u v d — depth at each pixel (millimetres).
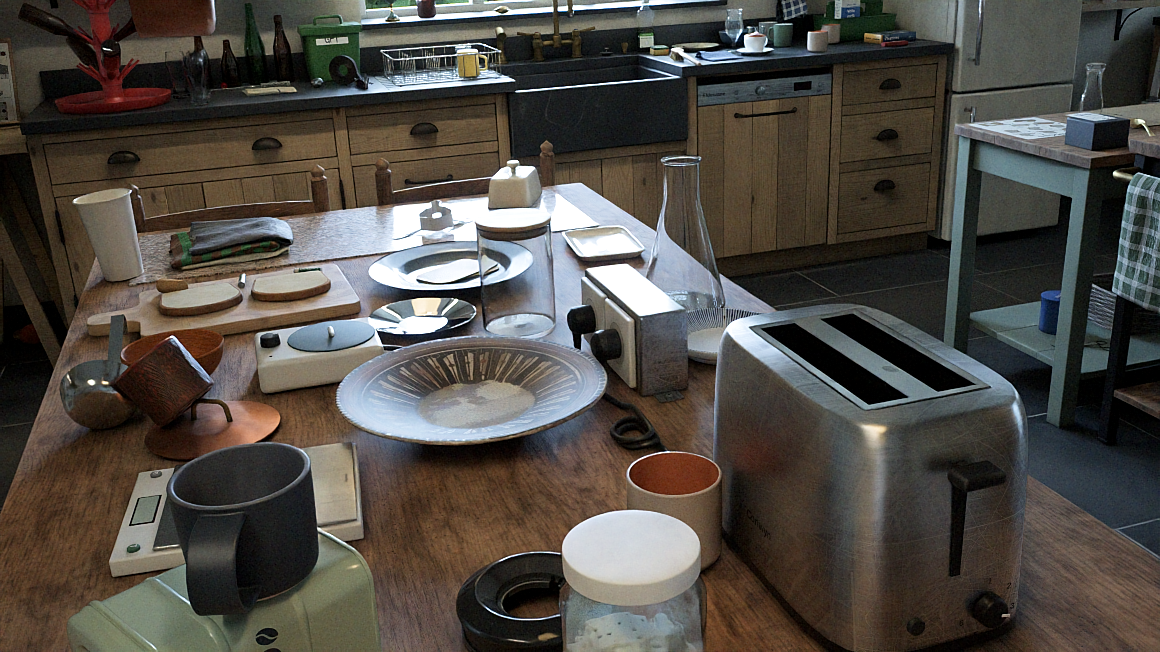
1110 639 803
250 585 682
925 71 4544
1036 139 3124
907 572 751
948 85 4635
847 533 751
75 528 1021
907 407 750
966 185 3402
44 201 3648
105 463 1147
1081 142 2980
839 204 4620
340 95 3808
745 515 890
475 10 4733
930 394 766
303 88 4028
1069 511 974
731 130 4353
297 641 712
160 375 1157
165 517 987
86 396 1183
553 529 983
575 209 2078
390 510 1028
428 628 851
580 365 1240
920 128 4625
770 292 4414
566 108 4082
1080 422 3189
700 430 1161
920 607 763
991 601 771
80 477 1119
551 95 4048
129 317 1539
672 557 656
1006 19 4540
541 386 1228
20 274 3782
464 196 2233
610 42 4679
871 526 739
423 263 1764
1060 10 4609
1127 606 839
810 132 4467
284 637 703
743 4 4834
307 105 3780
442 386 1252
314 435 1190
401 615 869
